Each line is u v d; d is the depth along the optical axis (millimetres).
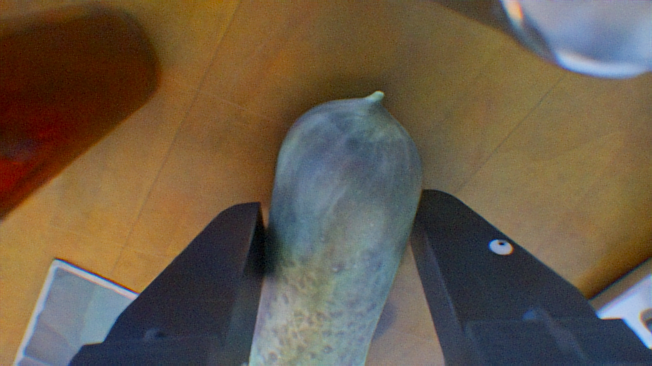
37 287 220
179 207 191
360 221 128
